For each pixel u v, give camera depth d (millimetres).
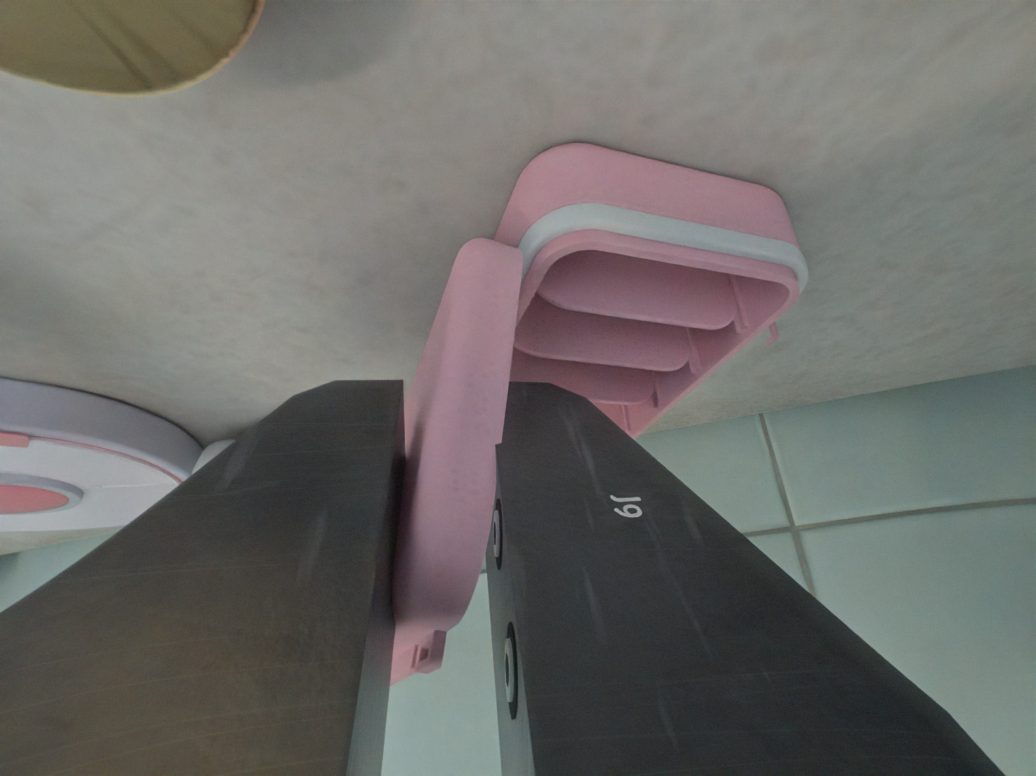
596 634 54
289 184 122
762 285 138
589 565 61
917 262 162
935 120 123
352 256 141
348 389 90
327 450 76
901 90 116
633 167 117
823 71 110
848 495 242
